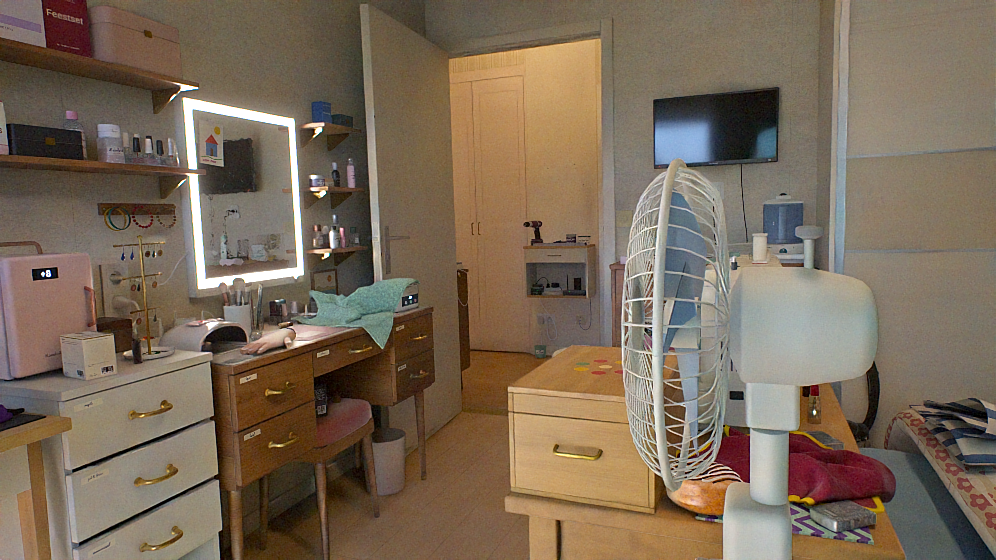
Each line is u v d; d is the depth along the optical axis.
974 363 2.308
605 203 3.322
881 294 2.393
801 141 2.967
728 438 1.012
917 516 1.225
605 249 3.347
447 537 2.286
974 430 1.167
